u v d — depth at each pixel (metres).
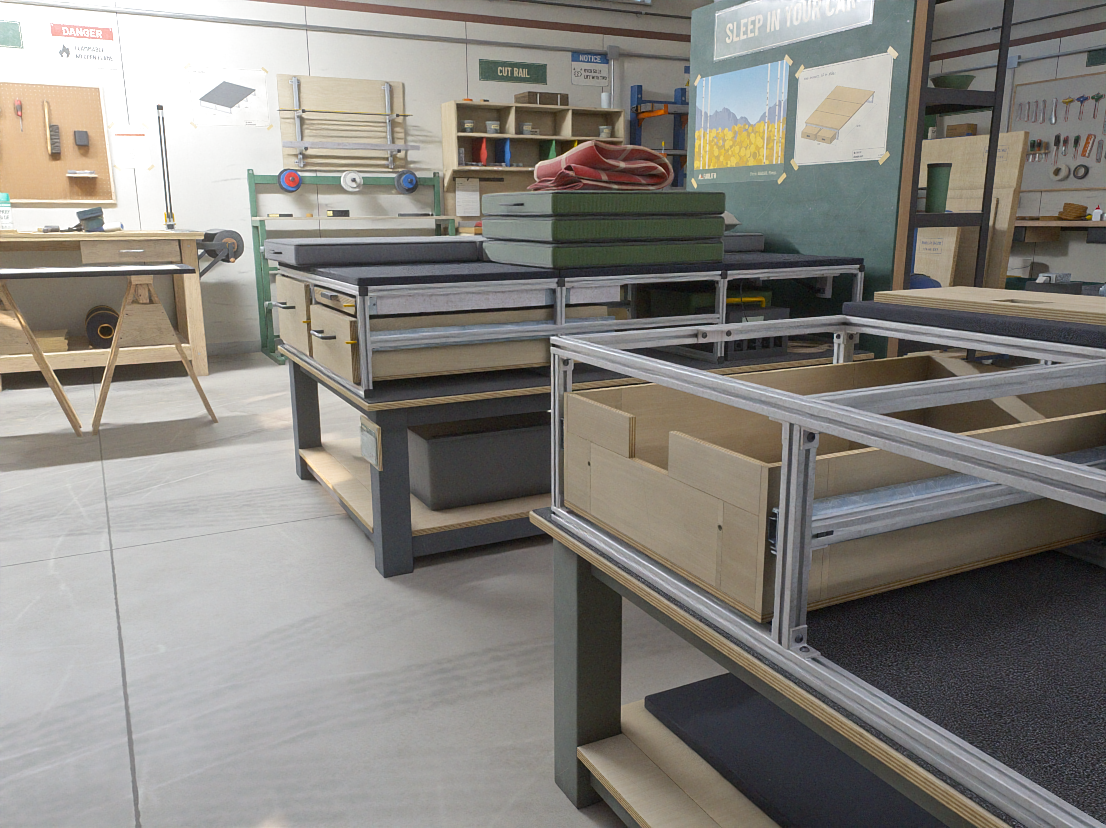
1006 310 1.464
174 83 6.197
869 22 3.168
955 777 0.813
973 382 1.049
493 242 3.048
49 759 1.747
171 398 5.113
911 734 0.853
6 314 4.009
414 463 2.860
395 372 2.560
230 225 6.531
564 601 1.537
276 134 6.550
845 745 0.999
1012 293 1.641
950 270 5.125
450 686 1.994
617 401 1.447
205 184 6.404
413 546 2.617
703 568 1.125
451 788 1.644
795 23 3.482
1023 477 0.728
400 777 1.677
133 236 5.432
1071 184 7.990
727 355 3.058
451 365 2.633
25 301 6.056
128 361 5.597
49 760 1.744
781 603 1.007
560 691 1.591
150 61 6.108
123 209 6.207
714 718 1.591
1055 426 1.206
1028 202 8.387
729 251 3.636
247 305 6.691
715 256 2.928
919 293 1.659
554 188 2.906
